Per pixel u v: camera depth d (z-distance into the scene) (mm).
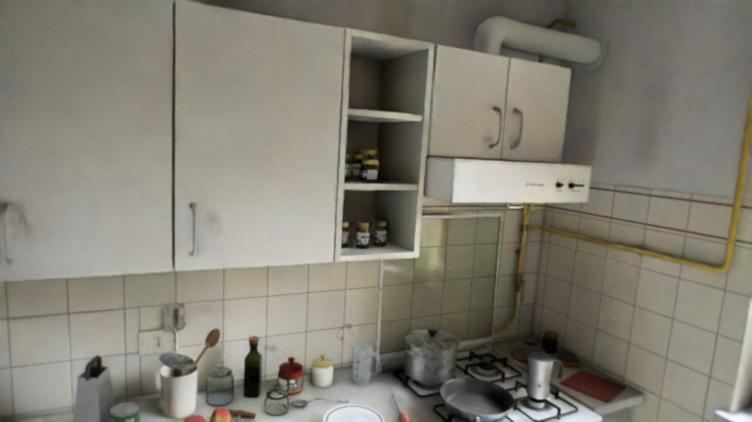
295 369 1684
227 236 1310
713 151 1620
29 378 1438
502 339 2288
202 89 1225
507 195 1550
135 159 1181
